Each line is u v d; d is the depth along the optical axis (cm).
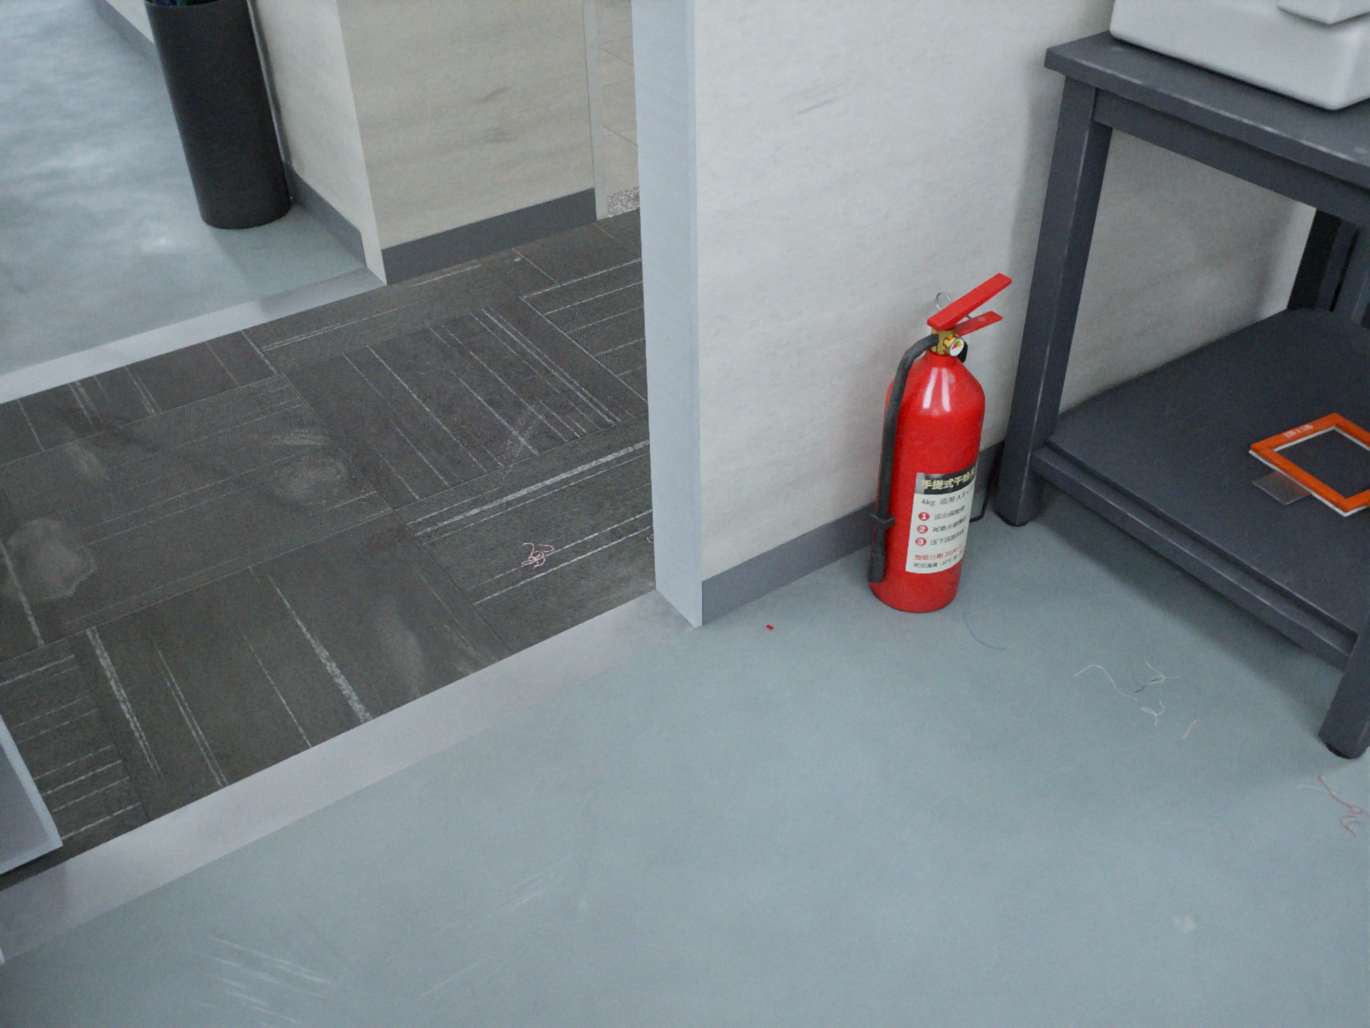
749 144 144.4
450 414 227.0
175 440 222.1
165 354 244.6
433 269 268.7
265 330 251.0
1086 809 157.1
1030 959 141.2
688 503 170.7
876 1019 136.0
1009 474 195.2
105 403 231.6
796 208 153.4
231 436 222.7
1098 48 157.3
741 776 162.0
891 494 174.6
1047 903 146.8
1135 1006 136.6
